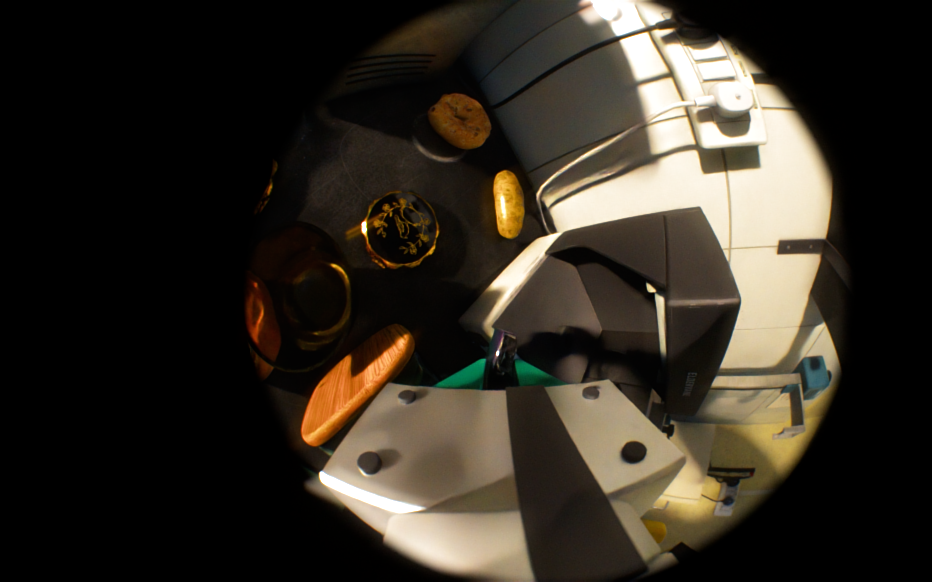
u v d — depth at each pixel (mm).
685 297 90
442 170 184
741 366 333
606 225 218
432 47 76
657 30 60
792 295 175
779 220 142
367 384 59
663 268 116
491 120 236
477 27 74
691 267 103
